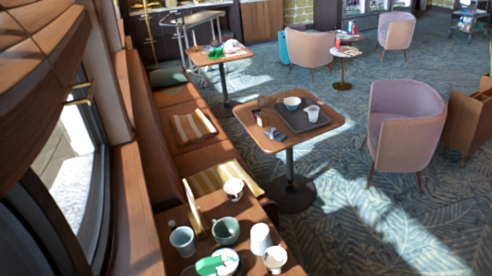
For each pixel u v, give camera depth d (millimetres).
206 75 4353
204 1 5031
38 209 579
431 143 2041
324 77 4338
